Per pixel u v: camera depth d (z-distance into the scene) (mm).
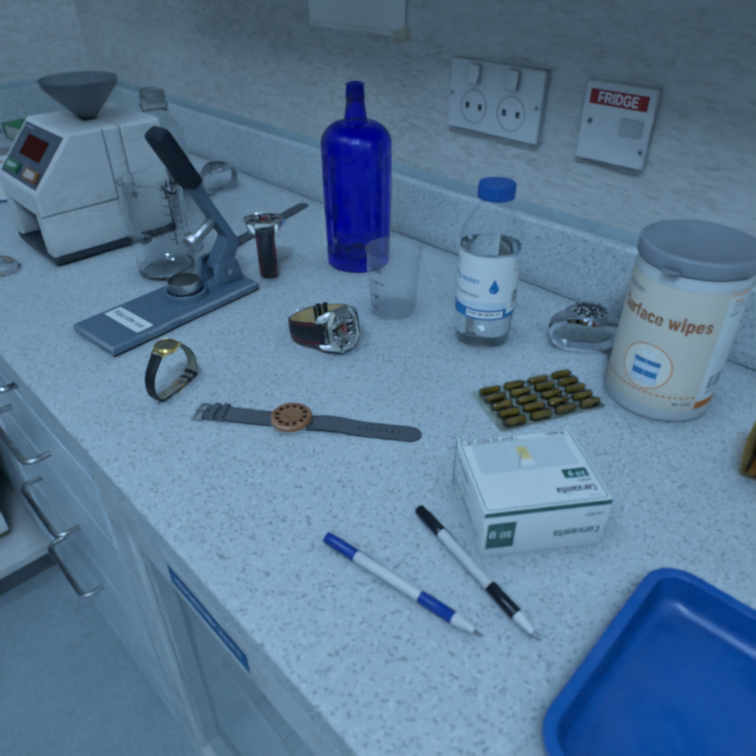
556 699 378
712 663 420
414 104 927
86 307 824
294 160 1140
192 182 752
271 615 453
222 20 1171
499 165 864
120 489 558
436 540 508
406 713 396
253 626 446
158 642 951
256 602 462
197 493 551
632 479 564
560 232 806
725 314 560
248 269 915
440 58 863
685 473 570
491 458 513
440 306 823
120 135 905
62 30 1568
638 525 520
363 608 458
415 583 475
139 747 1235
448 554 497
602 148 739
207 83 1289
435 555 496
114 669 1365
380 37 922
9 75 1530
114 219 948
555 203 826
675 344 580
